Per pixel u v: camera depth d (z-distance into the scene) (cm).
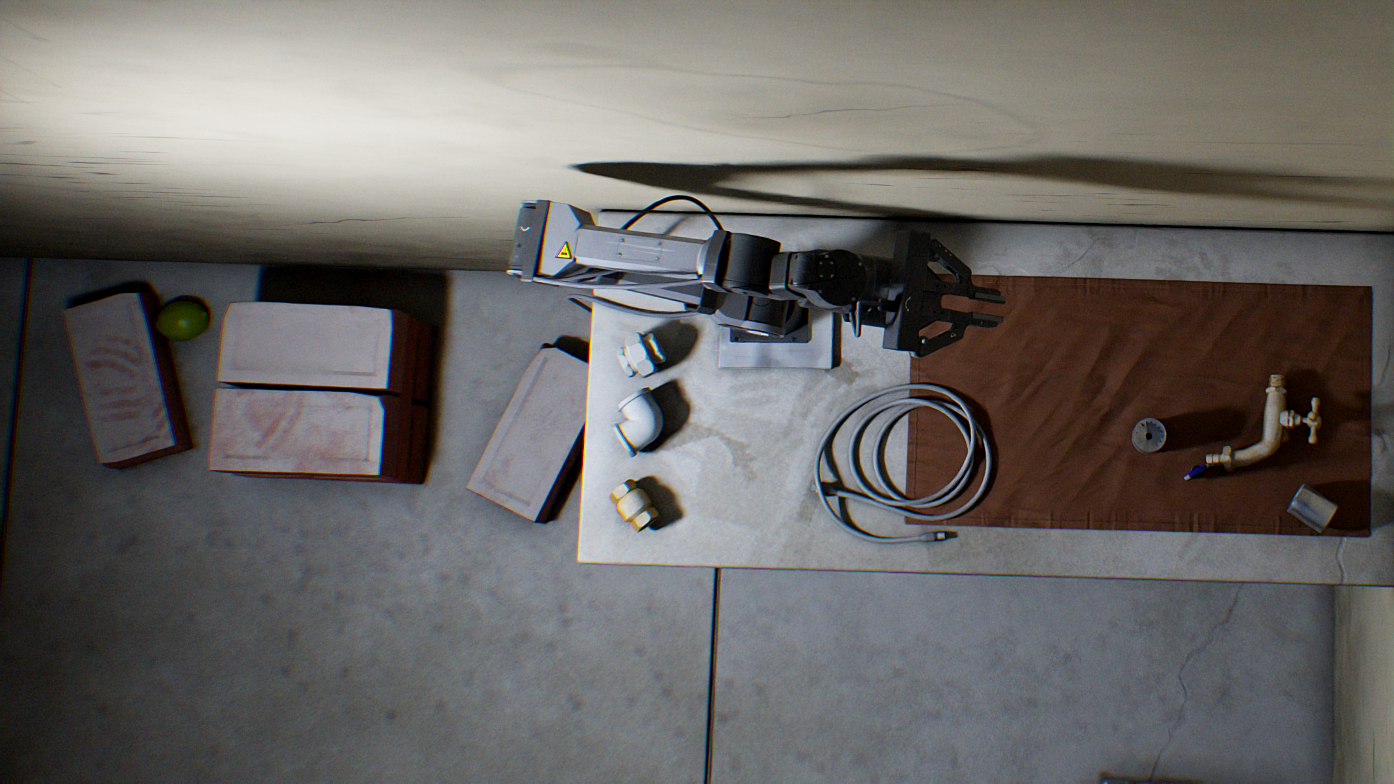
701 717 327.3
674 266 234.5
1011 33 183.2
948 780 326.2
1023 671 328.7
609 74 202.3
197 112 224.4
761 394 272.4
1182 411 272.4
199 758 325.9
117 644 328.2
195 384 334.0
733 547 269.6
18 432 332.8
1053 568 269.5
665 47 191.4
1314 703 328.3
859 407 272.3
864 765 326.5
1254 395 272.8
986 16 177.9
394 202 275.9
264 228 300.1
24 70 207.4
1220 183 247.4
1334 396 272.8
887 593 330.2
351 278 336.6
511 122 225.0
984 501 270.6
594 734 326.8
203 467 332.2
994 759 326.7
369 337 313.1
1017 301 274.3
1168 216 270.1
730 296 256.9
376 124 227.9
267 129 232.1
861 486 270.2
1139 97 205.5
